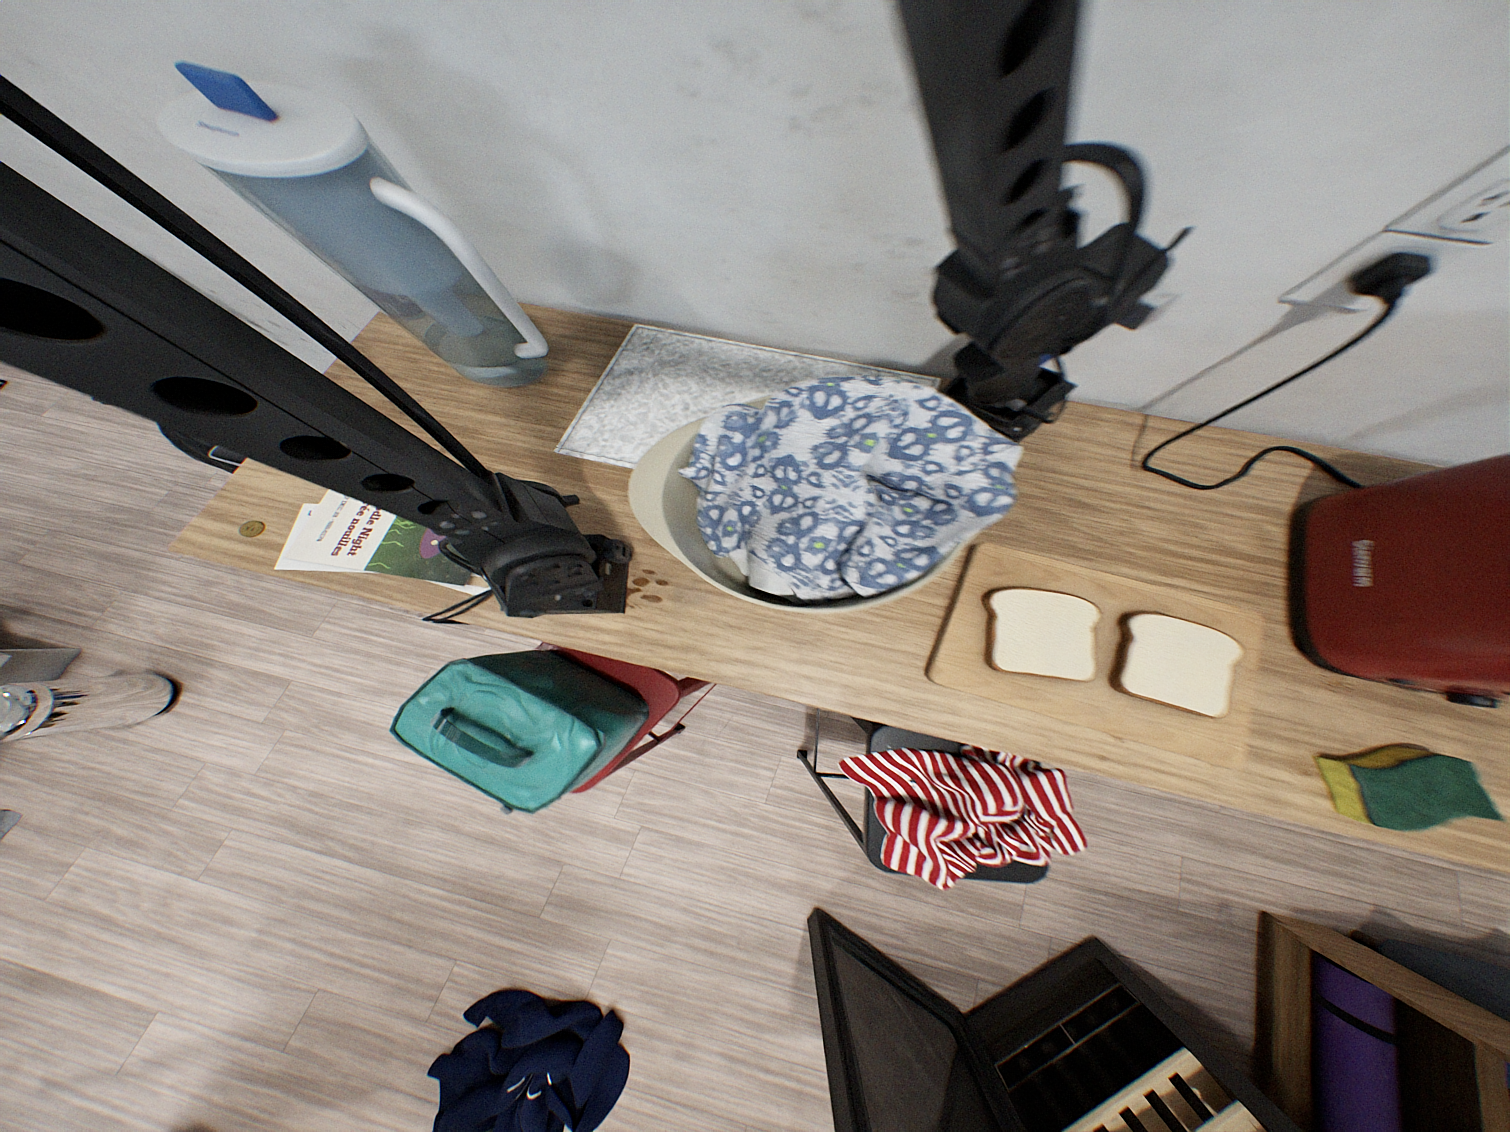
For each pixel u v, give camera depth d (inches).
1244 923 41.53
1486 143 9.00
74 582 53.07
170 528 55.33
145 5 12.16
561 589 11.67
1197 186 10.81
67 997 40.15
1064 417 18.60
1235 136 9.76
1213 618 15.17
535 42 10.97
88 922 41.99
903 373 19.20
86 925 41.92
